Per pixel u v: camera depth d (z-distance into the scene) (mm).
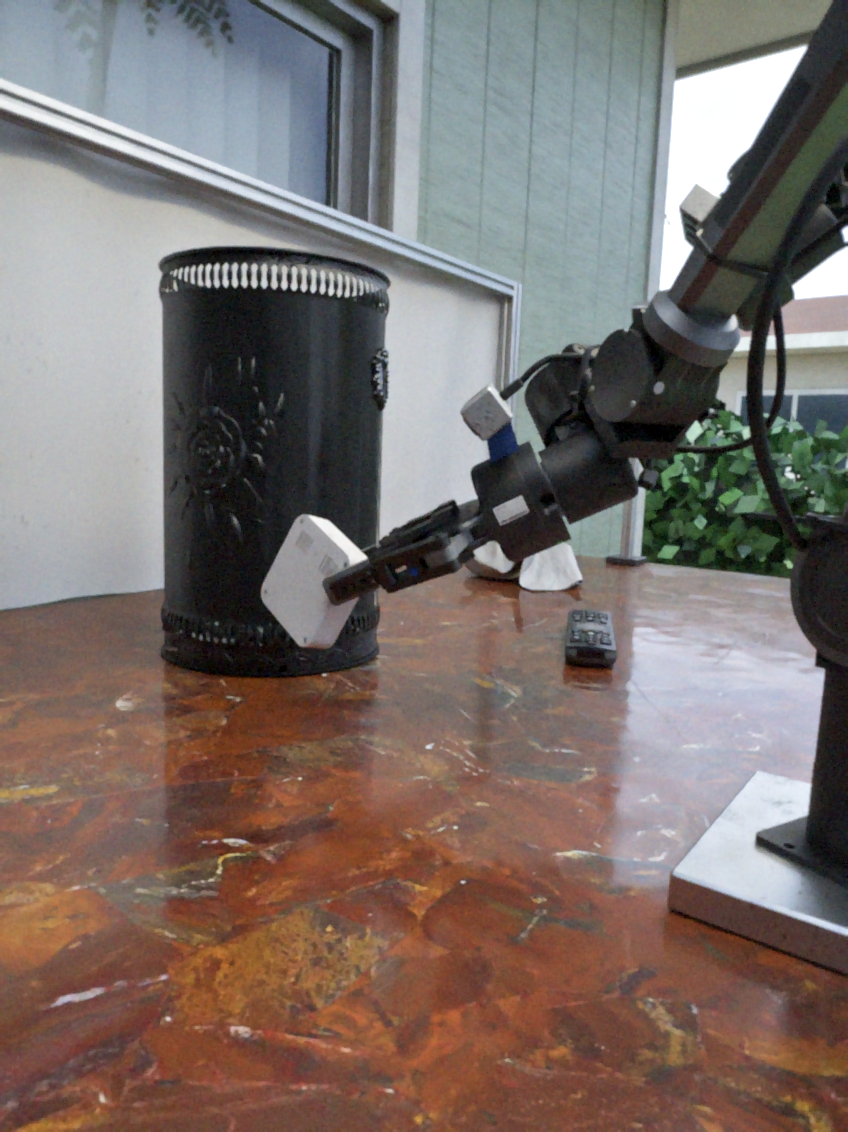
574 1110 227
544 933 313
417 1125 220
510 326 1622
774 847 349
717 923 320
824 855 337
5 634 767
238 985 276
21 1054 240
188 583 663
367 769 471
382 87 1451
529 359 1907
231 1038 251
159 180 987
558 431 541
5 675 632
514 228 1796
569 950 303
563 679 683
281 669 658
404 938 307
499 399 489
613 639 764
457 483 1601
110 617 861
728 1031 262
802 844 349
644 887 350
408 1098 230
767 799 405
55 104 826
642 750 519
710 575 1375
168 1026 255
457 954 298
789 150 364
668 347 438
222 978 279
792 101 358
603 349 482
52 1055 240
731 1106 230
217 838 381
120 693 598
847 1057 251
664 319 434
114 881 339
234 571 644
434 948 301
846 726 326
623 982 285
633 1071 243
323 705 588
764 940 309
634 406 455
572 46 1898
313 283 1215
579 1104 230
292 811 412
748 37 2522
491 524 516
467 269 1472
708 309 434
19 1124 215
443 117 1559
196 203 1029
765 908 307
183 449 651
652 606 1052
